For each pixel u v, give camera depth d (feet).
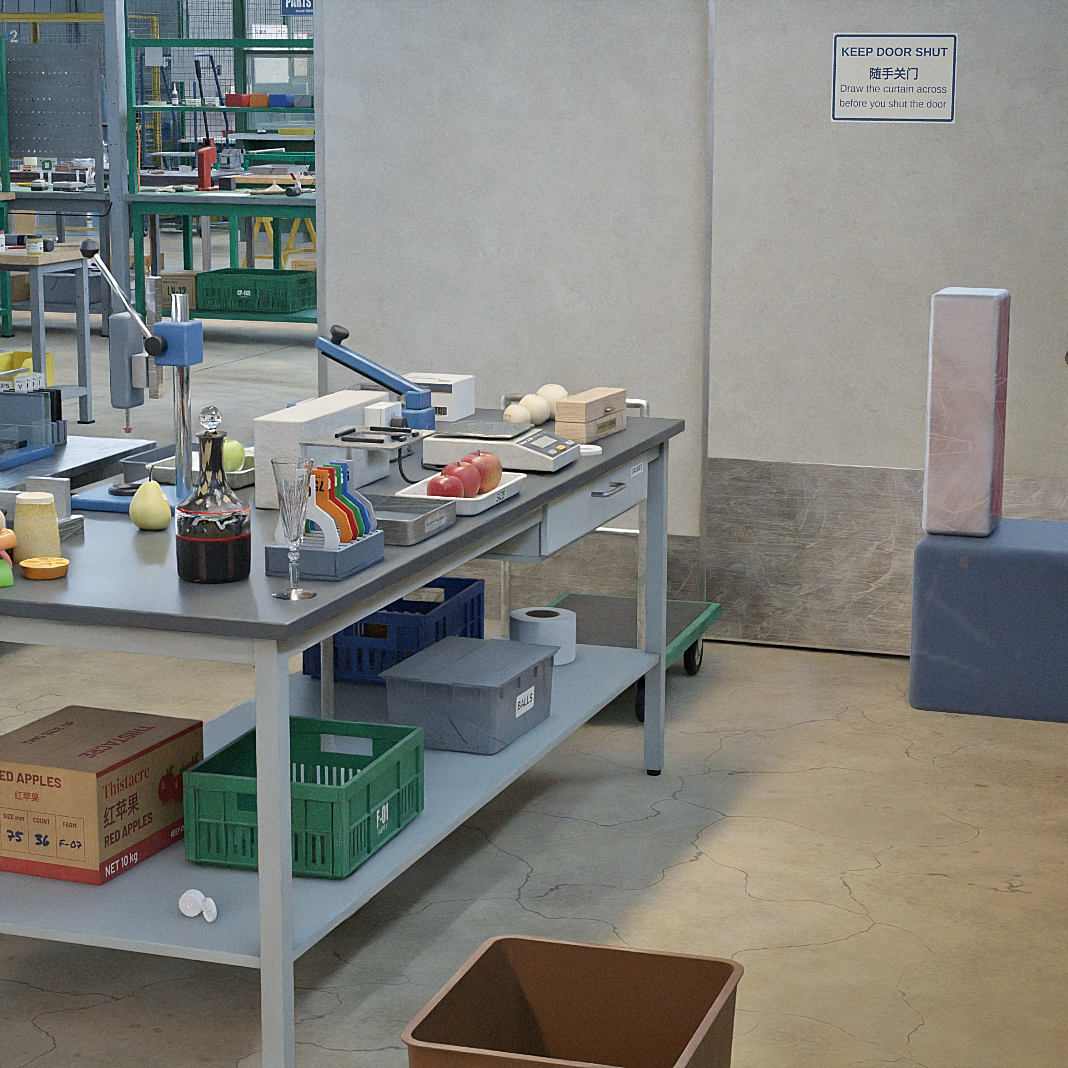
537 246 23.484
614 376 23.469
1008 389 21.992
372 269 24.093
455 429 16.595
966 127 21.689
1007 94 21.520
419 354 24.094
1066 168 21.469
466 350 23.922
